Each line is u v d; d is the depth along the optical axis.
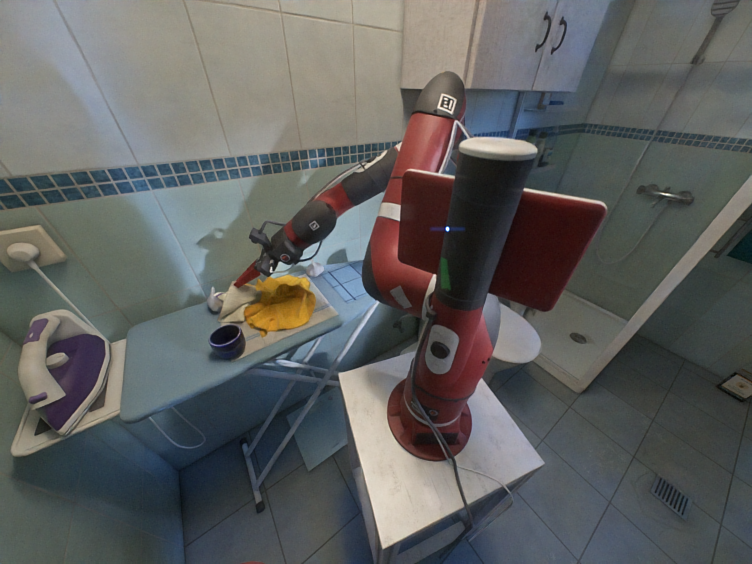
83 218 0.602
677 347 1.754
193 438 1.130
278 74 0.678
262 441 1.279
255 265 0.720
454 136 0.527
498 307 0.480
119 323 0.749
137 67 0.538
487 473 0.550
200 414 1.086
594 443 1.307
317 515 1.064
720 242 1.454
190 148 0.650
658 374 1.639
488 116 1.200
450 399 0.492
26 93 0.479
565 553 0.992
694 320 1.643
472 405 0.668
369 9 0.724
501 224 0.303
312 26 0.670
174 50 0.556
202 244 0.773
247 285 0.785
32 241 0.557
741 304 1.467
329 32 0.697
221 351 0.619
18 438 0.507
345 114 0.826
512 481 0.541
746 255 1.345
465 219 0.308
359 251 1.151
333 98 0.783
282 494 1.116
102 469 0.747
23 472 0.539
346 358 1.505
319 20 0.672
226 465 1.195
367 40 0.759
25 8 0.438
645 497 1.136
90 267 0.652
